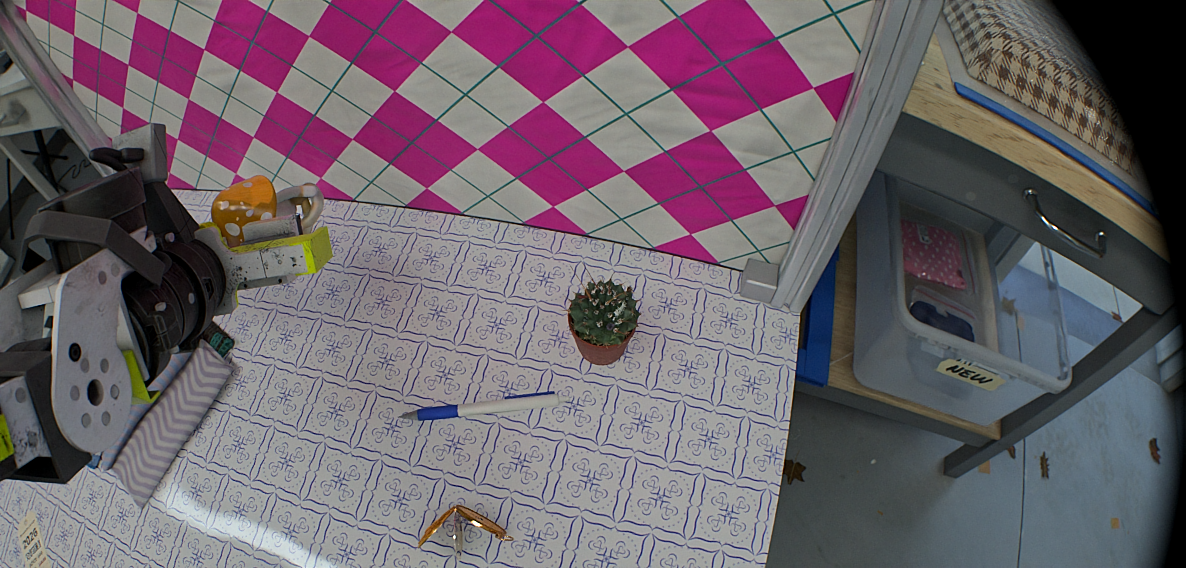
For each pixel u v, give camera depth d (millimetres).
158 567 467
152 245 263
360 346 530
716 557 429
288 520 474
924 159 474
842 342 975
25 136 1748
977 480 1071
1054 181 349
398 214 587
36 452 182
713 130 382
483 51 374
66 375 197
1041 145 329
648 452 467
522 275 542
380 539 461
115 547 478
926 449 1118
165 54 421
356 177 558
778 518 1109
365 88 436
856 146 312
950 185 484
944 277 971
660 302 517
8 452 162
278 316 555
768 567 1075
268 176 590
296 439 502
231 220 392
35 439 182
